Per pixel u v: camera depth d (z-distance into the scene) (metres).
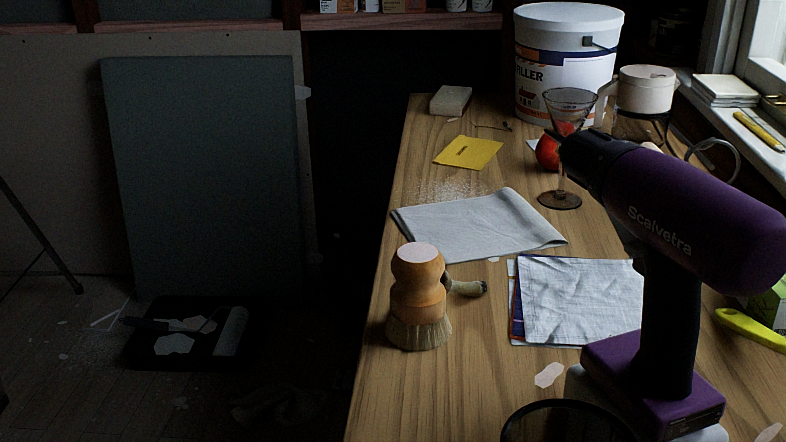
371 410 0.574
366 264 2.232
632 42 1.744
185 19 1.906
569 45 1.097
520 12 1.157
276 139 1.887
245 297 2.038
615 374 0.492
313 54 1.967
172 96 1.864
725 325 0.667
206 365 1.814
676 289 0.439
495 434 0.546
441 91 1.286
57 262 2.074
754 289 0.383
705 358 0.623
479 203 0.911
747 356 0.624
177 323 1.974
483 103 1.306
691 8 1.556
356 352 1.898
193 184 1.955
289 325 2.017
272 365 1.855
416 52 1.941
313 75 1.996
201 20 1.891
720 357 0.623
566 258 0.779
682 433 0.462
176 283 2.081
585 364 0.522
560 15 1.129
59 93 1.976
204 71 1.835
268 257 2.023
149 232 2.025
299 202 1.986
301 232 2.021
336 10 1.828
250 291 2.073
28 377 1.822
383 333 0.669
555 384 0.597
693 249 0.391
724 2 1.116
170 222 2.007
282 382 1.715
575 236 0.834
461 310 0.700
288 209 1.965
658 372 0.465
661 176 0.426
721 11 1.129
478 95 1.352
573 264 0.767
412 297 0.628
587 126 1.182
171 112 1.882
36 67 1.943
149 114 1.888
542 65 1.132
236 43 1.867
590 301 0.702
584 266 0.763
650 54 1.582
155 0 1.877
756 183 0.961
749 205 0.380
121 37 1.882
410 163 1.049
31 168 2.101
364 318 2.041
